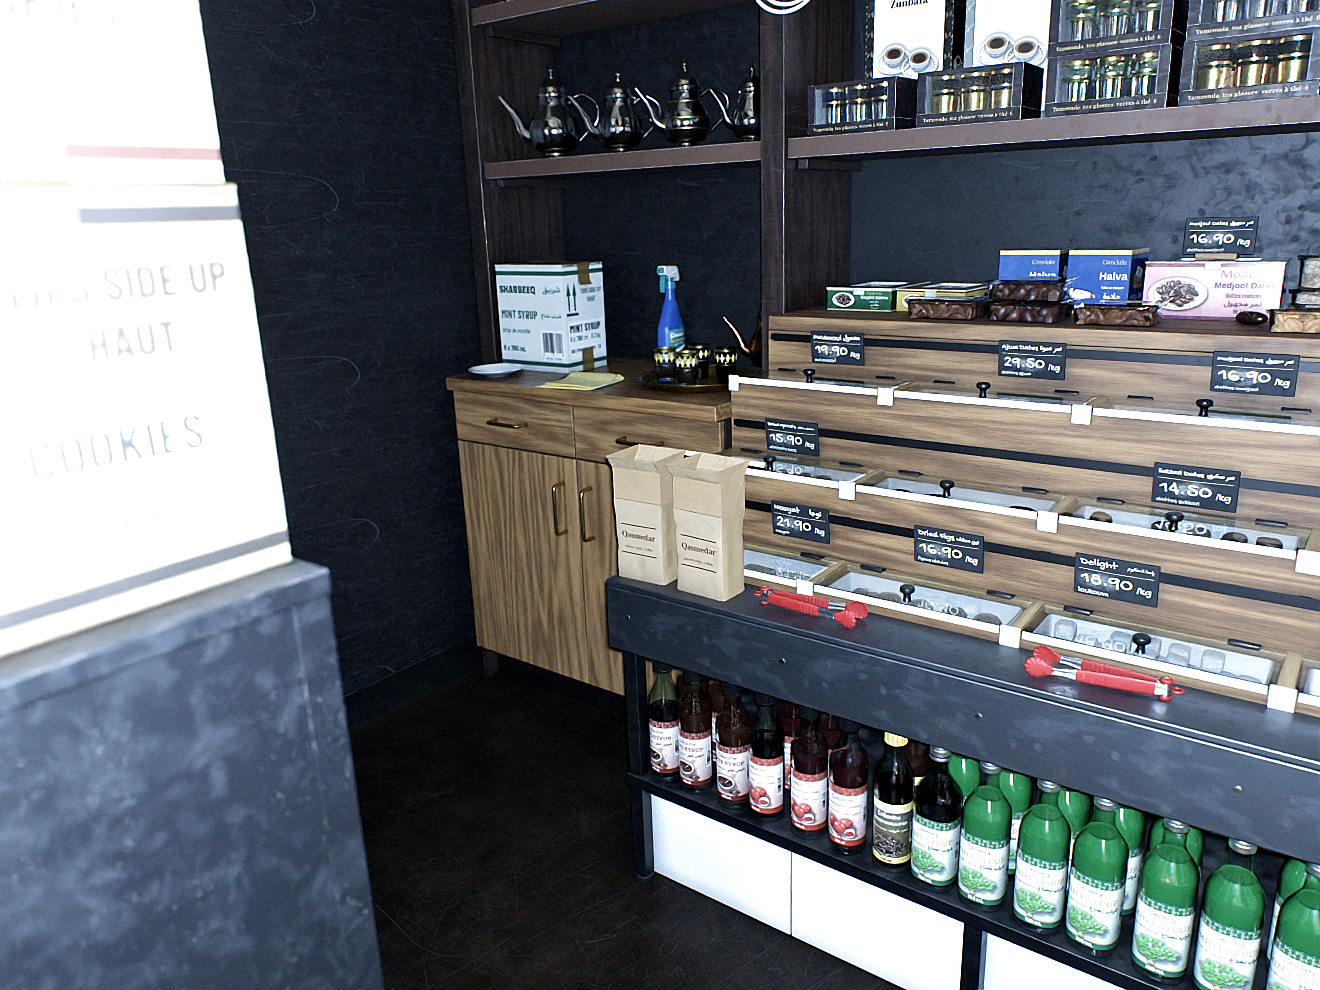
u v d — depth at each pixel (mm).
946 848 1527
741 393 2006
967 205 2166
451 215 2627
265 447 680
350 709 2588
